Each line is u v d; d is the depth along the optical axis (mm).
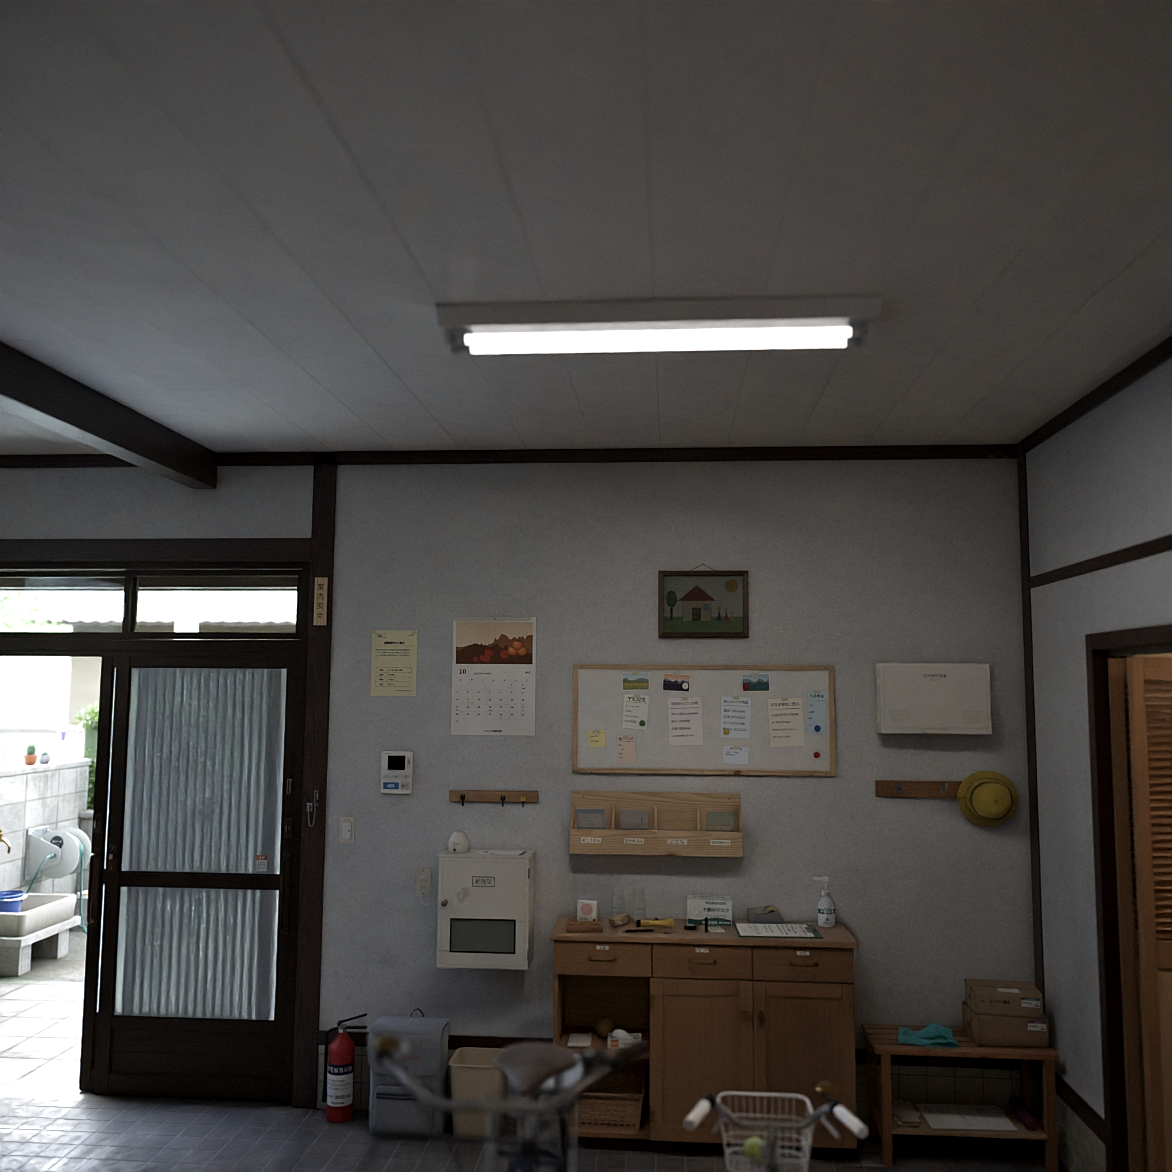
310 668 4708
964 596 4527
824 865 4461
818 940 4109
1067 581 4003
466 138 2046
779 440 4524
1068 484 3993
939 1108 4224
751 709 4542
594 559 4670
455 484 4754
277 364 3501
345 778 4660
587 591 4658
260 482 4828
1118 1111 3577
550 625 4656
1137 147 2061
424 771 4636
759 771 4507
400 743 4656
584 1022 4457
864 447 4607
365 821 4634
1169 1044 3419
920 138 2034
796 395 3826
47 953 6948
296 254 2604
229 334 3204
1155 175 2173
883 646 4533
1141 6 1636
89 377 3666
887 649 4530
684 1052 4110
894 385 3691
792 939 4122
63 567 4875
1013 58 1774
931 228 2431
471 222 2417
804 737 4513
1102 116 1951
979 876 4407
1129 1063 3550
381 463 4777
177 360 3465
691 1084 4096
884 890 4432
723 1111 2810
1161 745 3527
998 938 4376
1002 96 1888
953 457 4576
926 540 4563
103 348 3347
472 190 2261
